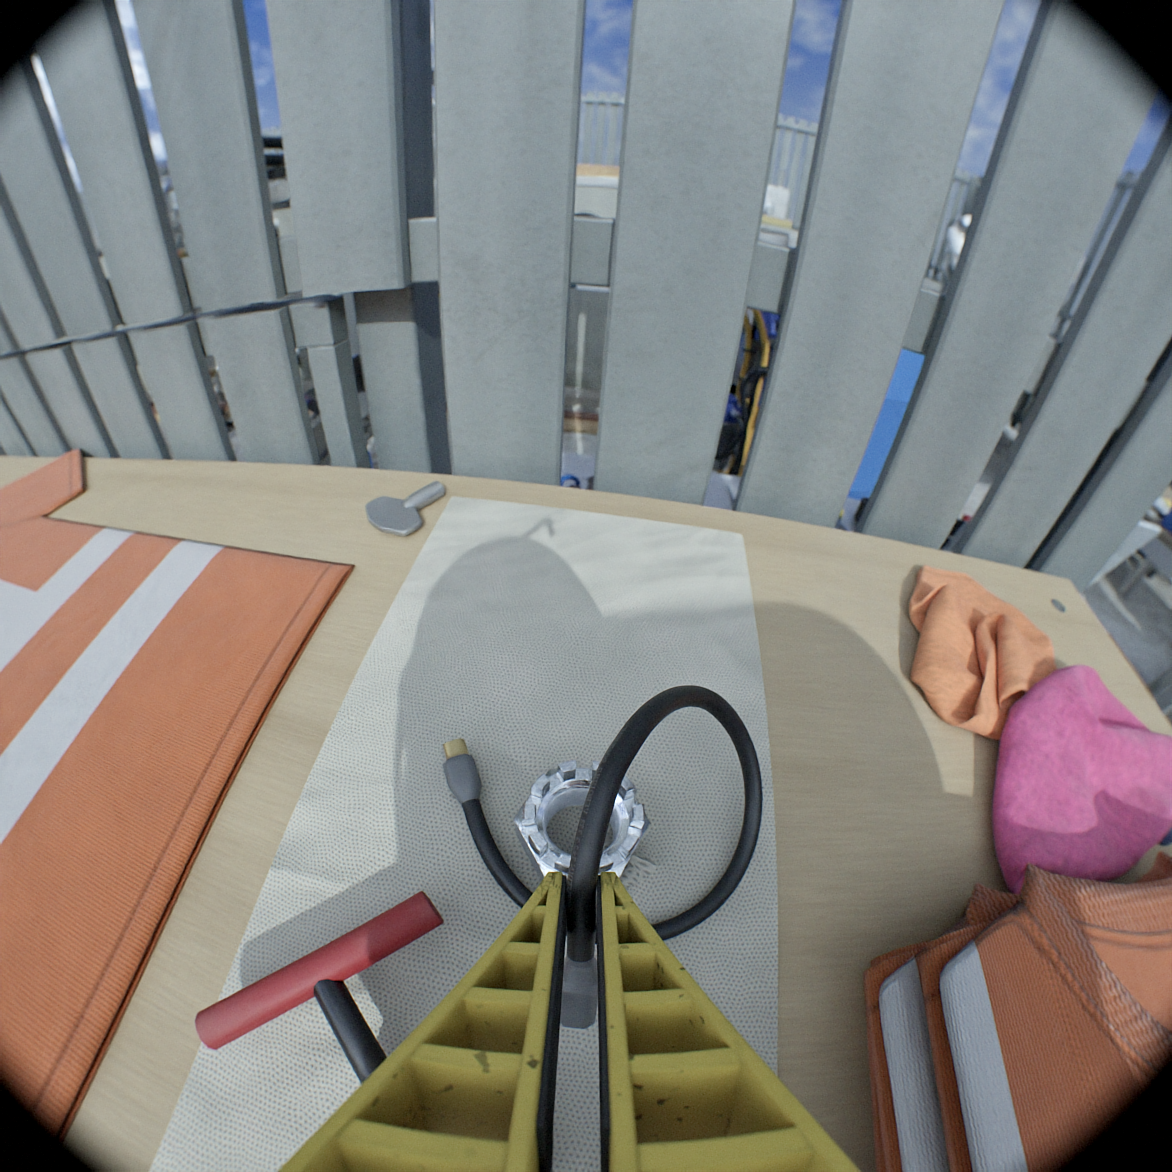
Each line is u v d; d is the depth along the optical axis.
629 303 0.290
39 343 0.330
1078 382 0.242
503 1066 0.051
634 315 0.295
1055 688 0.206
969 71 0.145
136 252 0.270
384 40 0.178
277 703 0.223
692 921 0.156
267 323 0.319
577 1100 0.111
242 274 0.289
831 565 0.330
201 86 0.188
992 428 0.289
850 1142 0.094
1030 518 0.330
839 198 0.215
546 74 0.192
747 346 1.321
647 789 0.206
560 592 0.294
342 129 0.217
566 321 0.309
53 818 0.147
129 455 0.432
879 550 0.348
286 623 0.256
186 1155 0.078
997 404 0.275
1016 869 0.148
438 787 0.201
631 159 0.224
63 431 0.416
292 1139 0.089
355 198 0.251
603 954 0.082
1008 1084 0.069
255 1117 0.092
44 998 0.096
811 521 0.383
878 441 1.228
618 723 0.231
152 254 0.272
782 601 0.300
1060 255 0.193
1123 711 0.217
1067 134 0.148
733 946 0.153
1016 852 0.153
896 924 0.153
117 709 0.198
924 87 0.158
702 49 0.172
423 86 0.249
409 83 0.233
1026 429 0.287
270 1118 0.093
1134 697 0.237
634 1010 0.065
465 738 0.220
